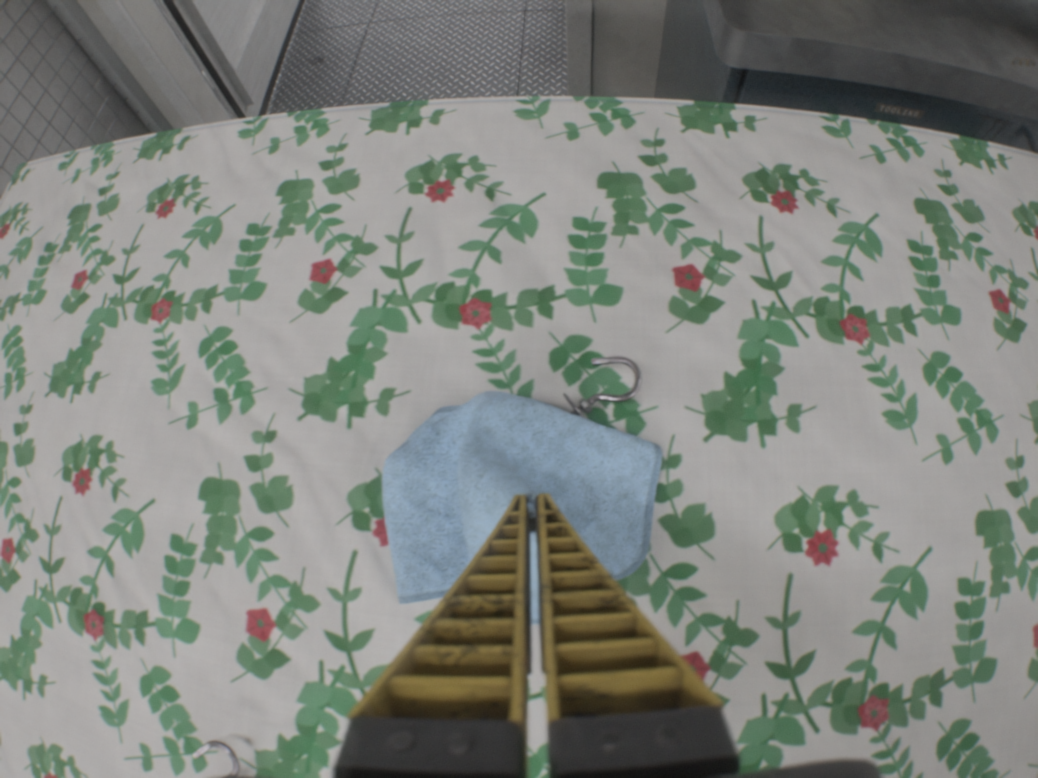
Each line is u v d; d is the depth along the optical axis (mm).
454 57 1636
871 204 304
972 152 313
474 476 217
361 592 255
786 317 283
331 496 274
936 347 267
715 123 335
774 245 299
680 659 101
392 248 323
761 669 224
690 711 86
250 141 373
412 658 110
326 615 252
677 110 342
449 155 345
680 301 293
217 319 319
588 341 290
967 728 194
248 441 289
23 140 857
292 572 261
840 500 247
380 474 276
